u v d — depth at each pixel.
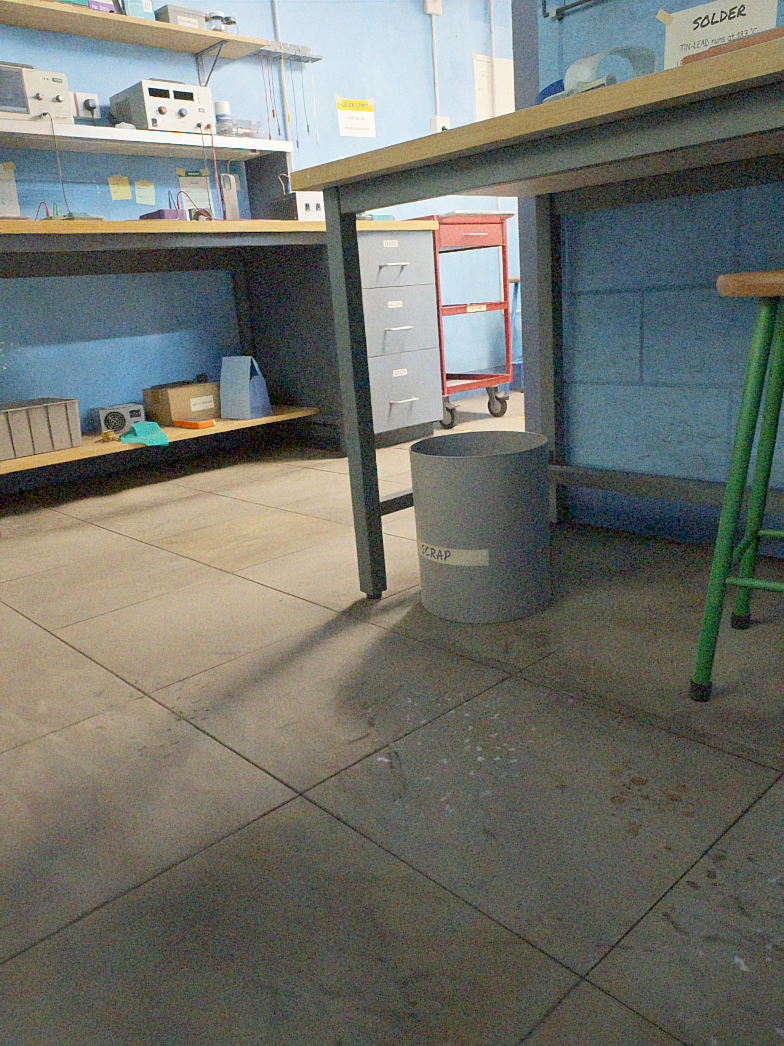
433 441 1.569
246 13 3.194
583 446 1.936
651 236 1.689
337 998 0.696
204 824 0.943
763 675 1.183
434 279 3.155
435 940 0.749
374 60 3.640
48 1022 0.696
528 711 1.135
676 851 0.840
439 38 3.876
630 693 1.161
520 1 1.787
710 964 0.701
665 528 1.821
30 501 2.707
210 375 3.321
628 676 1.211
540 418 2.019
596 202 1.693
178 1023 0.684
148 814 0.970
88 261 2.861
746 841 0.846
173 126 2.763
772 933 0.728
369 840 0.896
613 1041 0.638
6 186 2.708
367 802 0.959
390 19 3.666
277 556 1.915
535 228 1.897
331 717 1.160
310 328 3.069
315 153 3.503
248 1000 0.701
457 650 1.342
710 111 0.915
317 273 2.962
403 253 3.028
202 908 0.812
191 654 1.409
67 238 2.231
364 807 0.951
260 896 0.822
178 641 1.469
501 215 3.315
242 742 1.112
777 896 0.770
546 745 1.049
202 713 1.201
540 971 0.707
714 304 1.627
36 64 2.716
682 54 1.555
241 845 0.902
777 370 1.163
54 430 2.575
